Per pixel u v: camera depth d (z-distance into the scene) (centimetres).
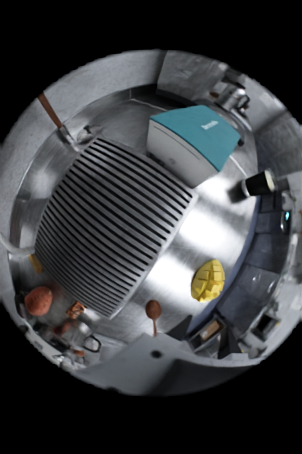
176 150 11.8
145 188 15.1
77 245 12.8
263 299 54.3
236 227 22.3
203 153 9.5
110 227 13.9
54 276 11.7
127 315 17.2
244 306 75.1
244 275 113.5
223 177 21.7
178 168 15.1
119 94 12.4
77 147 15.5
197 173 13.1
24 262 11.0
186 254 19.6
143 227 14.6
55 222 12.0
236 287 113.0
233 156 23.3
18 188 6.7
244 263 132.9
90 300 12.8
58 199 12.1
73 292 12.1
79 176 13.2
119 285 14.2
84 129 13.2
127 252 14.6
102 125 16.4
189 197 15.9
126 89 11.4
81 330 11.3
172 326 19.1
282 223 77.4
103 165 13.6
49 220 11.7
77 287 12.4
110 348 12.5
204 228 20.3
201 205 20.2
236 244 22.3
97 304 13.0
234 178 22.7
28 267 11.4
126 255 14.2
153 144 13.5
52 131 8.2
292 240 55.7
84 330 12.1
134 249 14.5
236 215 22.3
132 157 14.4
